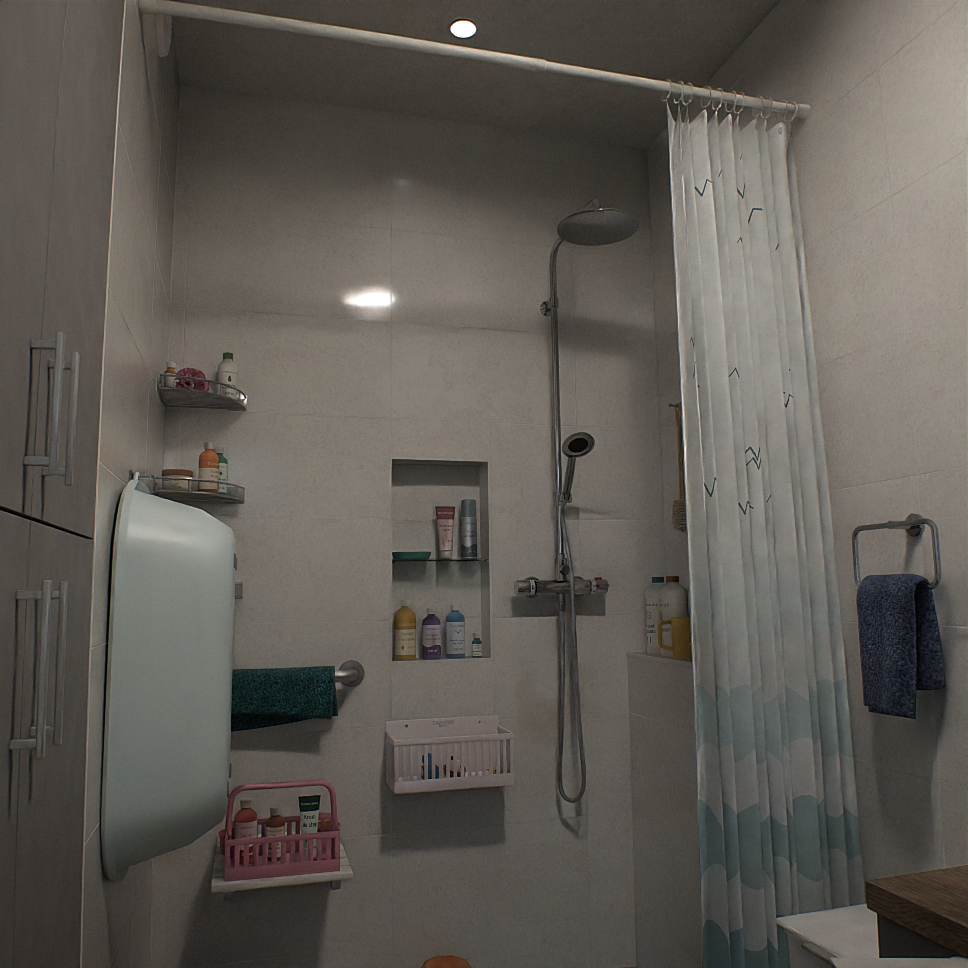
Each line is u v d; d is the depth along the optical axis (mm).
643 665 2499
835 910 1584
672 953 2279
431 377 2554
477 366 2600
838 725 1806
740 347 1897
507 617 2521
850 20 1873
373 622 2410
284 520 2379
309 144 2545
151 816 1444
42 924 999
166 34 1896
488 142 2712
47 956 1024
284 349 2442
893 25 1741
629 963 2484
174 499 2305
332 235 2527
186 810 1473
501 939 2390
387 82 2473
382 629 2414
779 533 1855
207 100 2476
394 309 2550
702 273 1917
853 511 1846
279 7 2137
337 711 2307
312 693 2246
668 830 2323
